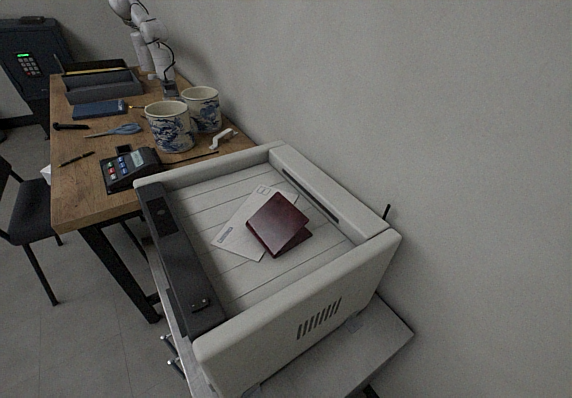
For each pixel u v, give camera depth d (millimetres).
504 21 333
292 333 479
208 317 377
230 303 436
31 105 2257
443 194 486
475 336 538
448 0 375
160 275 759
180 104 1005
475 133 406
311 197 625
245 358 419
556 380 435
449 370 635
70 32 2420
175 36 1558
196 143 1069
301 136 813
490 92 372
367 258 473
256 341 402
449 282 544
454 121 425
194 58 1408
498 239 433
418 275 610
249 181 685
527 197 379
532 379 469
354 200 586
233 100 1164
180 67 1710
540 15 306
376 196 633
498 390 538
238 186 667
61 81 1518
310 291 417
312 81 680
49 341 1178
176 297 398
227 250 514
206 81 1377
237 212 592
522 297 434
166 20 1597
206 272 477
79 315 1269
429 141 473
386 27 465
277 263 499
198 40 1263
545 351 434
